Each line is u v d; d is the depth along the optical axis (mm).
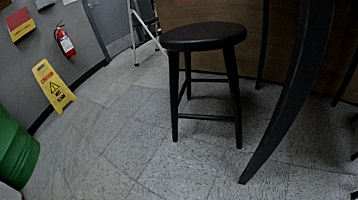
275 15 493
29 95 871
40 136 883
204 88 884
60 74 1219
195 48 297
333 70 464
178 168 528
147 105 867
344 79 402
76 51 1342
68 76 1333
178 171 518
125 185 497
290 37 526
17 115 738
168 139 645
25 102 830
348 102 501
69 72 1333
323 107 553
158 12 784
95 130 787
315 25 68
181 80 1008
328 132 441
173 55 375
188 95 792
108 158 612
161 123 729
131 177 523
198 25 439
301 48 91
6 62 506
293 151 453
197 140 611
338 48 372
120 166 570
